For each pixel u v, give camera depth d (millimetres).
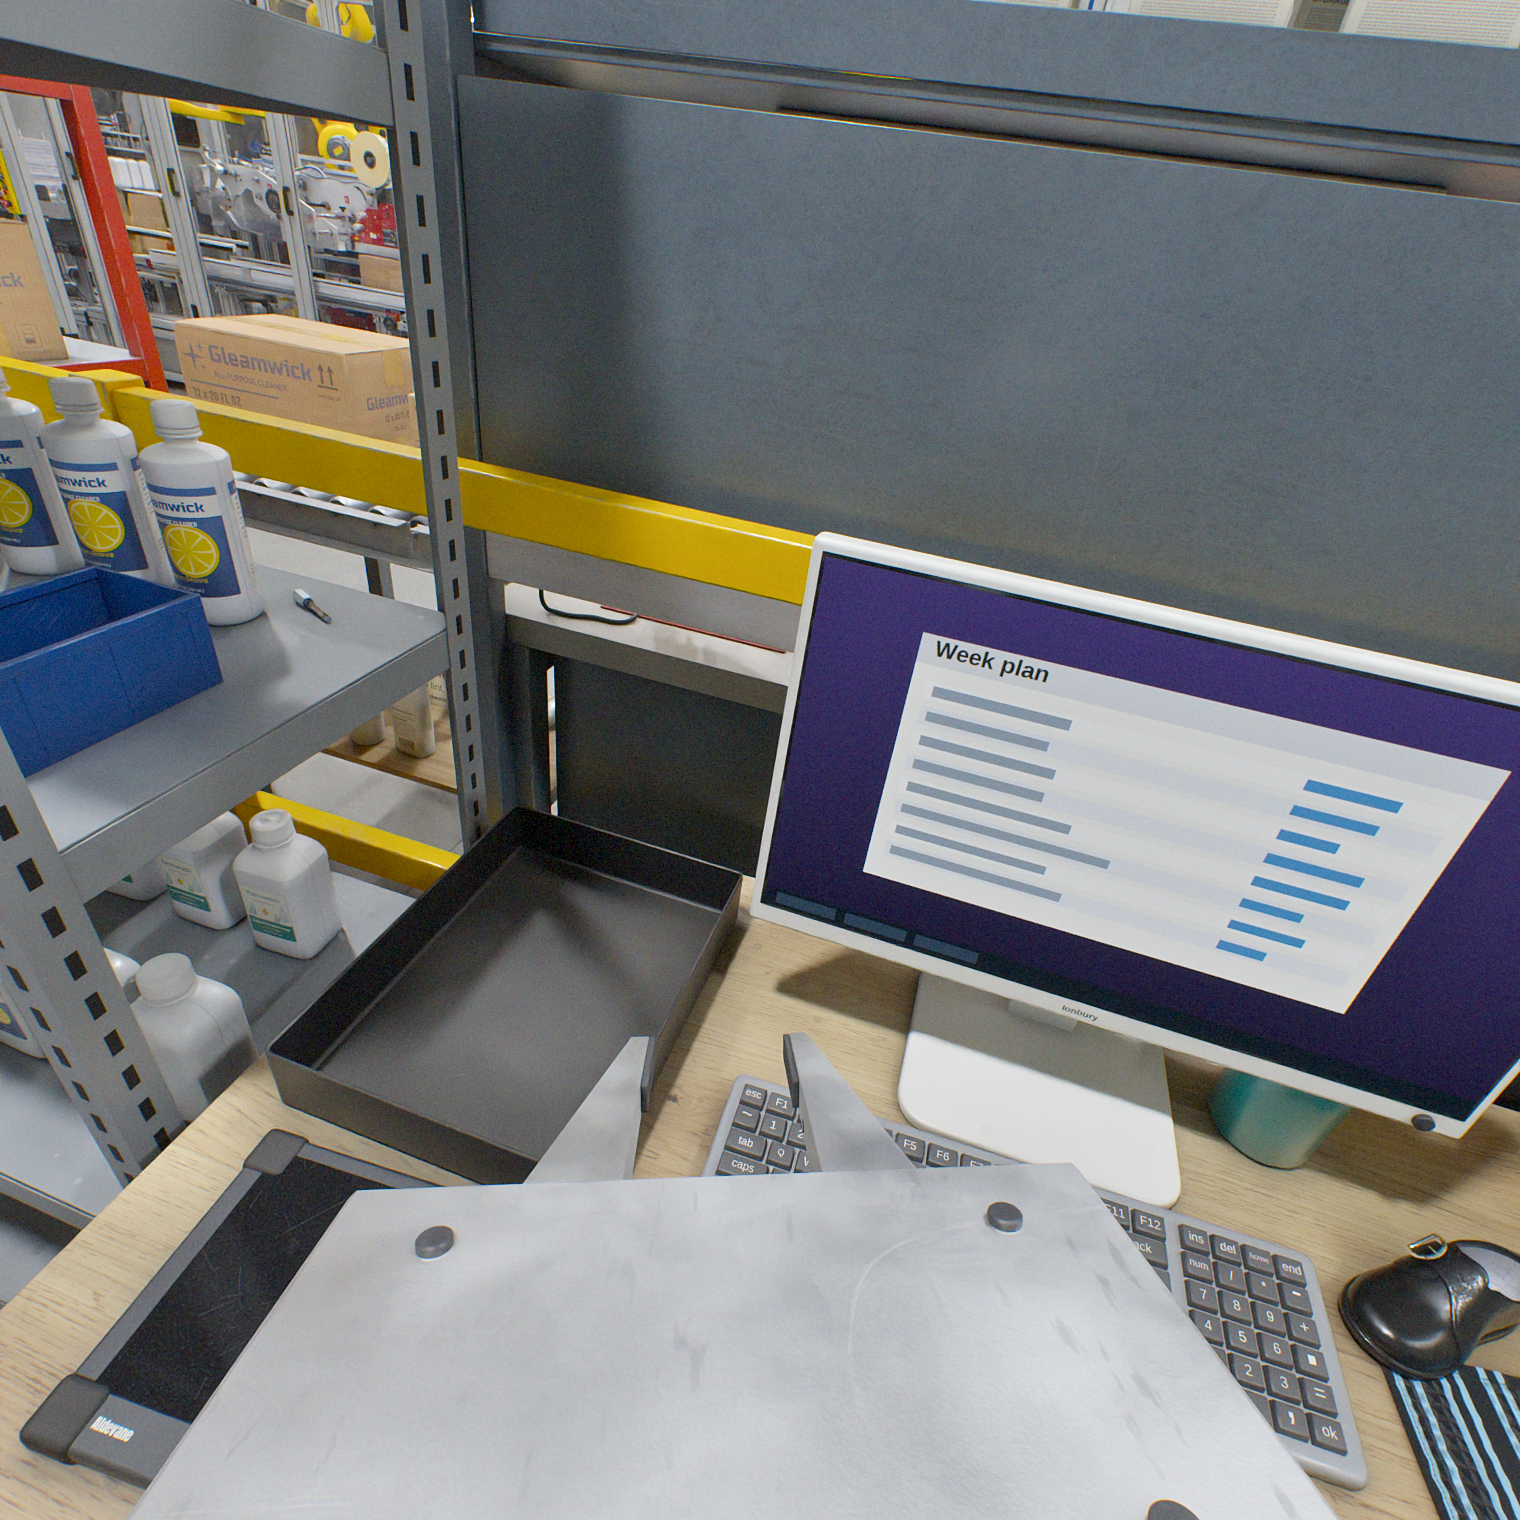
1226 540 716
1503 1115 736
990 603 502
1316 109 589
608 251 749
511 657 1056
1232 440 678
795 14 650
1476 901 496
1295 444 666
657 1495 94
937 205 658
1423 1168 678
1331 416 650
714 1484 95
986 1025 732
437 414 692
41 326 1390
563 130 711
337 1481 95
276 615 768
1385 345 618
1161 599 756
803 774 594
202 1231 508
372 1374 110
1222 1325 538
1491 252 576
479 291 802
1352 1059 567
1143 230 627
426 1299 123
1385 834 494
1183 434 686
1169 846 537
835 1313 121
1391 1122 714
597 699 1124
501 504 814
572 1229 139
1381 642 719
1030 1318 120
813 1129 208
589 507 787
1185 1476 96
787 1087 667
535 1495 94
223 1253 499
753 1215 143
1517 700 444
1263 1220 622
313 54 503
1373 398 636
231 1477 96
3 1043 832
